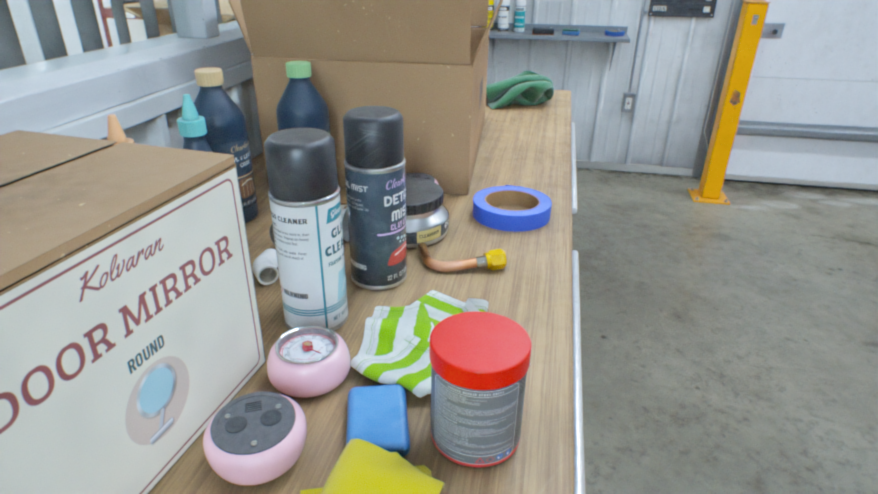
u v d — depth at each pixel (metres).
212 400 0.482
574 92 3.733
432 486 0.389
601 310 2.381
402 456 0.452
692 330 2.262
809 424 1.821
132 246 0.374
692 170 3.776
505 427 0.433
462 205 0.902
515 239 0.798
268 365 0.518
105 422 0.373
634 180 3.720
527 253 0.762
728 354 2.130
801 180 3.614
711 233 3.035
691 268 2.701
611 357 2.108
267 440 0.420
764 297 2.481
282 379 0.503
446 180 0.933
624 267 2.704
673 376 2.018
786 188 3.613
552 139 1.217
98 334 0.357
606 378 2.005
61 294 0.328
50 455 0.337
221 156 0.460
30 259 0.308
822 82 3.353
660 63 3.553
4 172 0.424
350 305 0.648
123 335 0.377
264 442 0.419
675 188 3.601
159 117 0.858
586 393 1.937
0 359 0.299
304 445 0.466
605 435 1.771
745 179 3.680
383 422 0.467
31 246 0.321
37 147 0.476
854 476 1.645
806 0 3.194
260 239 0.792
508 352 0.420
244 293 0.505
